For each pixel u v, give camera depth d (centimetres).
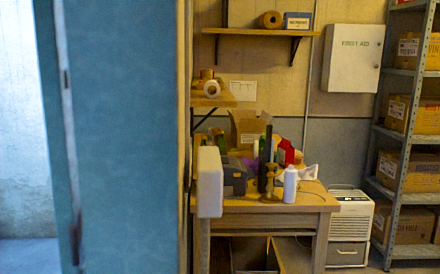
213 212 97.6
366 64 234.1
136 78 64.6
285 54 244.1
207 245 112.7
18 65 236.0
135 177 69.6
